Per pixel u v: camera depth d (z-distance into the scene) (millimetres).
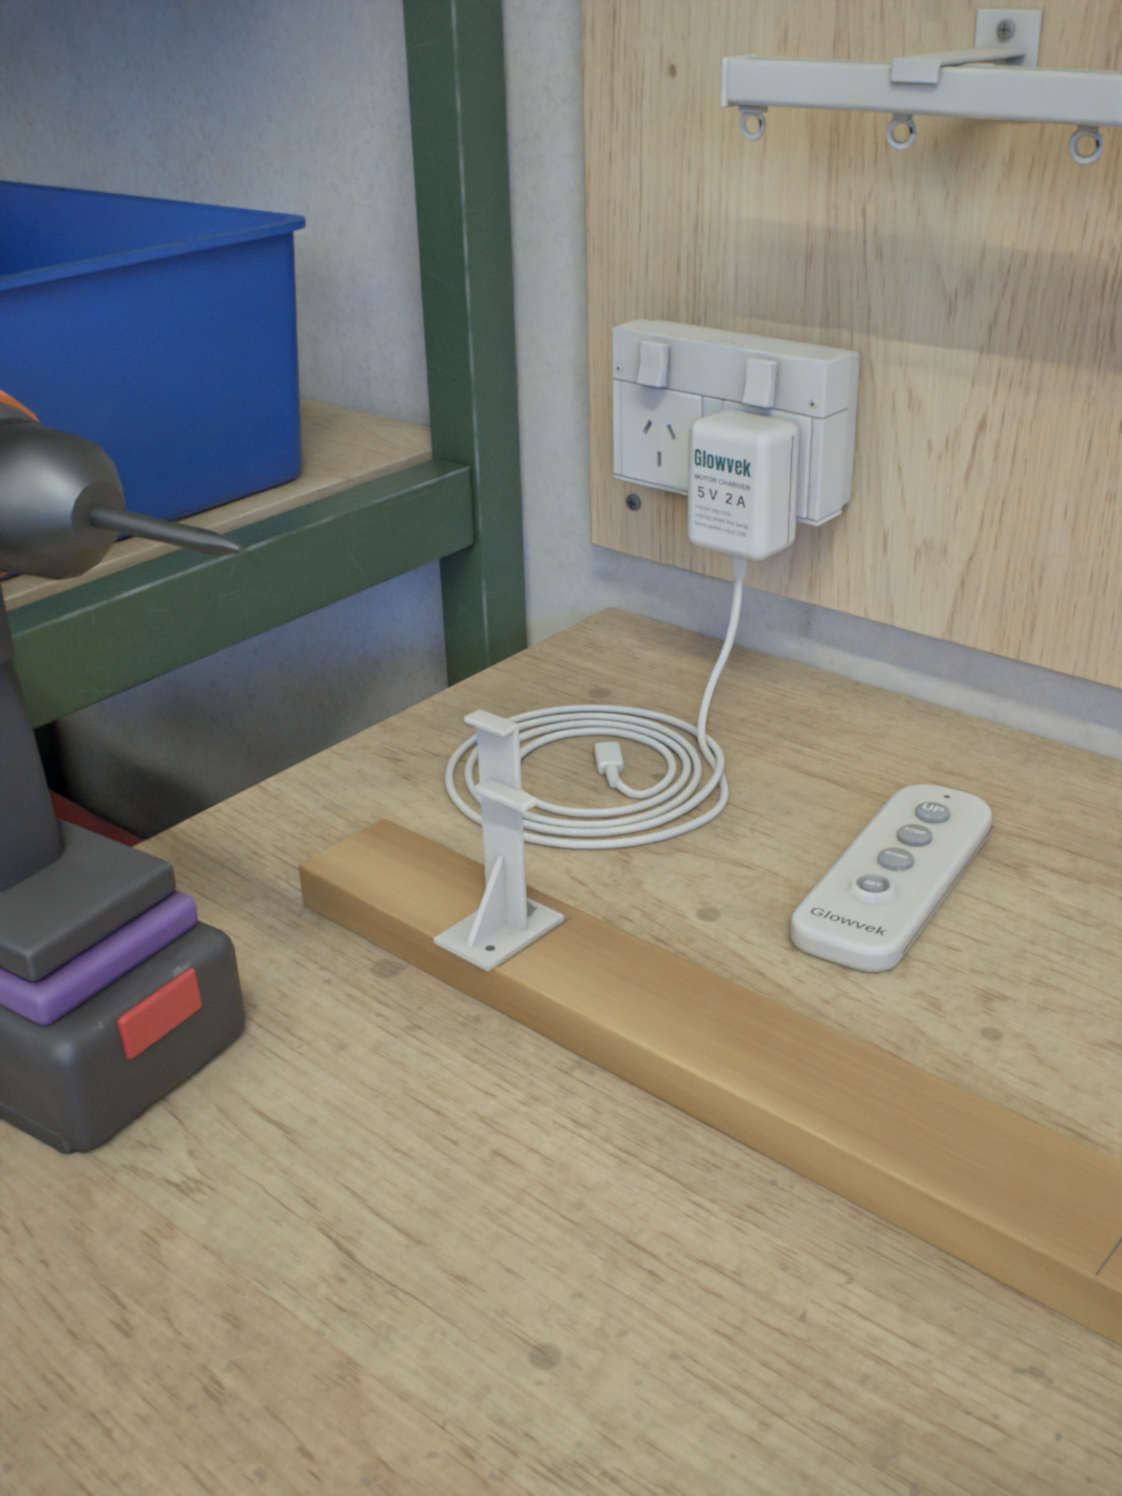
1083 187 569
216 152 907
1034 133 573
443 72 722
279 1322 406
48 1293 416
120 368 678
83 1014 455
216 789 1188
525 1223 436
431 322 790
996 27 565
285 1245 430
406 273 843
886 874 571
